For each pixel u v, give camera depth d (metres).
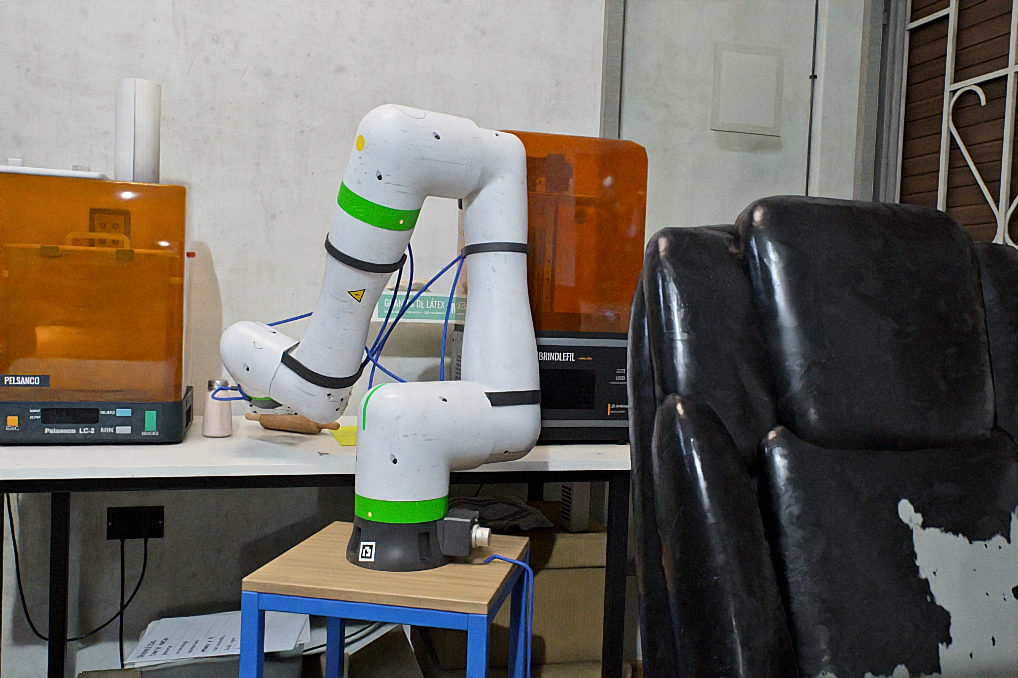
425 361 2.214
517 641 1.449
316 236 2.132
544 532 1.883
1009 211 2.075
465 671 1.810
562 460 1.628
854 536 0.894
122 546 2.033
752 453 0.929
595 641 1.880
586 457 1.669
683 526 0.862
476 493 2.224
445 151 1.319
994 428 0.976
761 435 0.935
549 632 1.854
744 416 0.931
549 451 1.721
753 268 0.980
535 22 2.242
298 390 1.469
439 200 2.203
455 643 1.810
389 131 1.275
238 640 1.700
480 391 1.360
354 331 1.430
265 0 2.075
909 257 1.003
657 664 0.890
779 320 0.955
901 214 1.035
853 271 0.978
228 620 1.807
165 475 1.453
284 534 2.148
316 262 2.135
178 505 2.083
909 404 0.943
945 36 2.314
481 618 1.142
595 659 1.882
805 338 0.946
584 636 1.874
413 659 1.795
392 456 1.260
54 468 1.410
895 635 0.873
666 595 0.887
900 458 0.935
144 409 1.621
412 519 1.265
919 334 0.968
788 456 0.918
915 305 0.979
